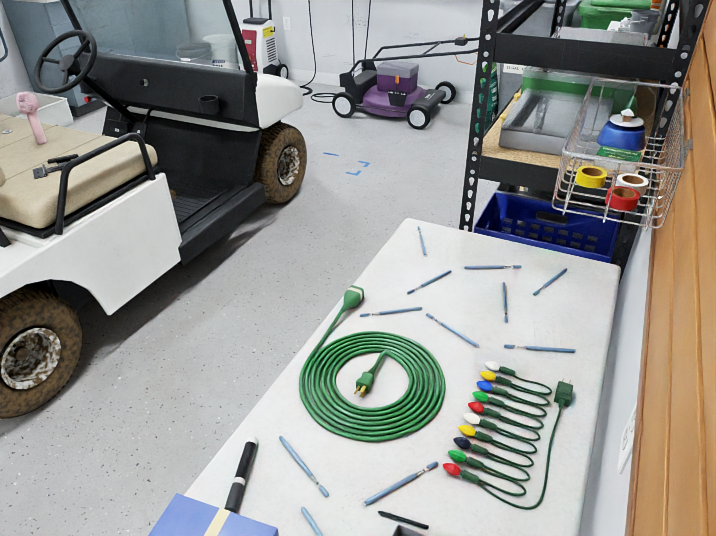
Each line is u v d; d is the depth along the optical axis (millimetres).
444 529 797
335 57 4793
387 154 3670
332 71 4881
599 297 1228
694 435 383
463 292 1253
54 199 1752
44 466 1739
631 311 1098
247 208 2669
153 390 1996
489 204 1723
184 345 2189
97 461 1752
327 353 1093
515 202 1753
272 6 4795
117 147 2059
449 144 3789
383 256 1379
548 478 861
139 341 2212
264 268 2615
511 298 1232
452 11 4147
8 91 4263
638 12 2672
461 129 4011
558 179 830
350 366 1069
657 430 500
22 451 1787
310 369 1056
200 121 2816
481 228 1587
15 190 1784
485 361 1073
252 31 4634
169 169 2910
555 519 805
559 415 952
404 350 1092
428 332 1145
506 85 3771
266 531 715
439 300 1231
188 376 2050
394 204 3104
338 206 3097
